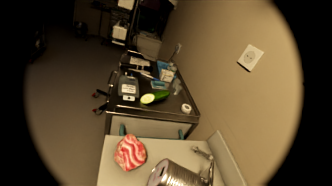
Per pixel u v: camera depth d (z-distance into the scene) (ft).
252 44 1.504
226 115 1.721
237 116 1.548
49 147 3.263
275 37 1.213
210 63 2.277
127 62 2.879
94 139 4.089
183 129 2.189
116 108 1.715
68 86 5.450
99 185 1.006
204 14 2.760
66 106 4.629
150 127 2.007
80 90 5.549
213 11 2.440
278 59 1.166
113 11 8.927
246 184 1.166
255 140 1.255
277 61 1.175
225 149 1.535
